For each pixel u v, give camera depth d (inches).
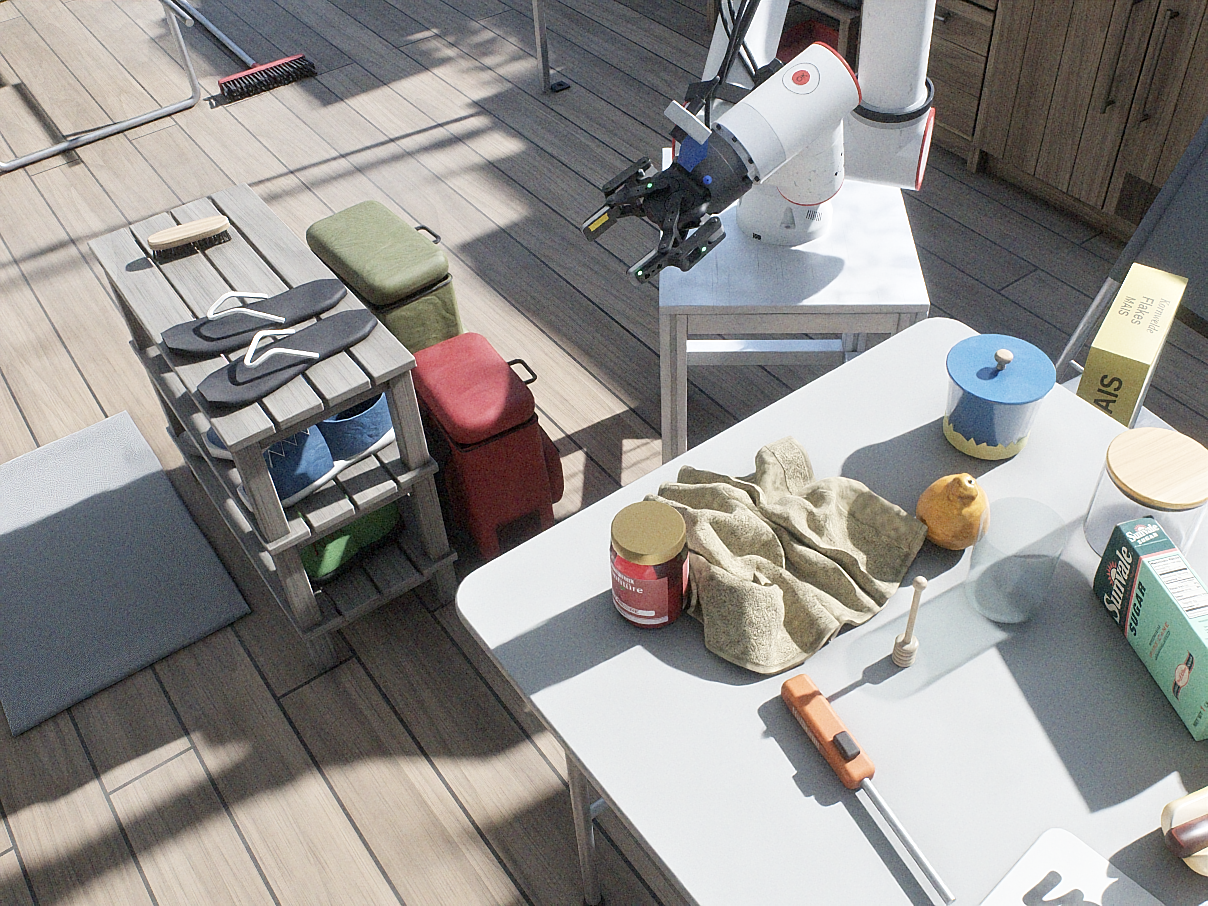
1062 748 37.28
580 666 40.51
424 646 75.32
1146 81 91.32
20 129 130.22
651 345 96.57
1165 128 93.37
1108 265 101.95
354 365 62.96
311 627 70.91
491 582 43.43
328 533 67.77
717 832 35.78
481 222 111.21
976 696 38.87
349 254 77.67
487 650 41.37
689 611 41.71
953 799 36.18
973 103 108.98
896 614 41.51
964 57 107.35
